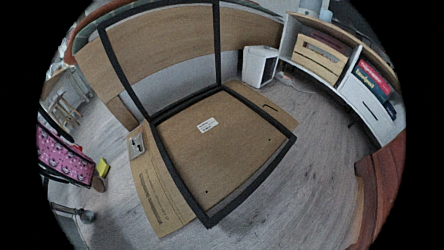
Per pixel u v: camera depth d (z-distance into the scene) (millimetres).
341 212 165
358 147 308
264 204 245
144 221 204
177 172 273
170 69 372
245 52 424
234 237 197
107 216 175
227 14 275
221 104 437
